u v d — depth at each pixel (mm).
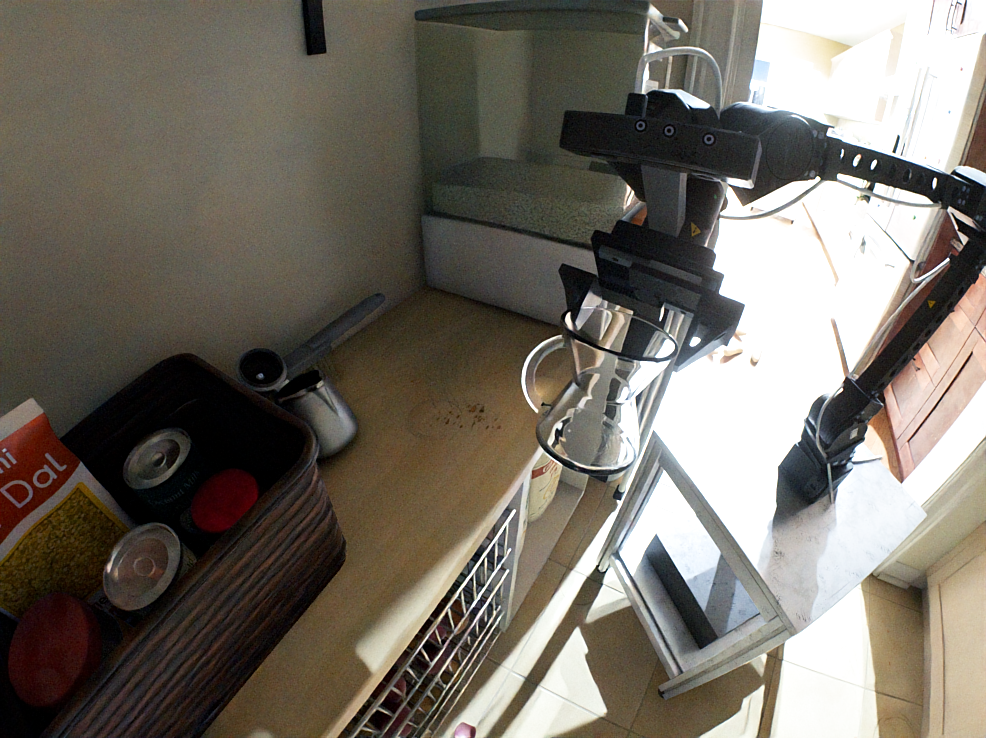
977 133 775
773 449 690
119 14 195
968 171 269
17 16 124
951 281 362
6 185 183
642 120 208
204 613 212
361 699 284
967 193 266
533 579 1058
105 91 224
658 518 1234
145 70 246
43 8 138
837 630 886
